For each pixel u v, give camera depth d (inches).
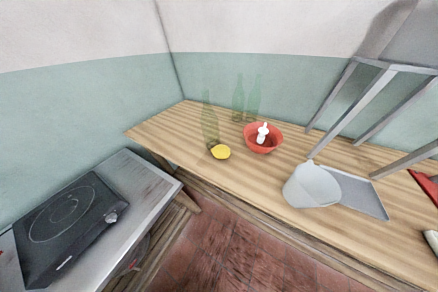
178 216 33.12
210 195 37.86
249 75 25.87
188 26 24.65
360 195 14.51
